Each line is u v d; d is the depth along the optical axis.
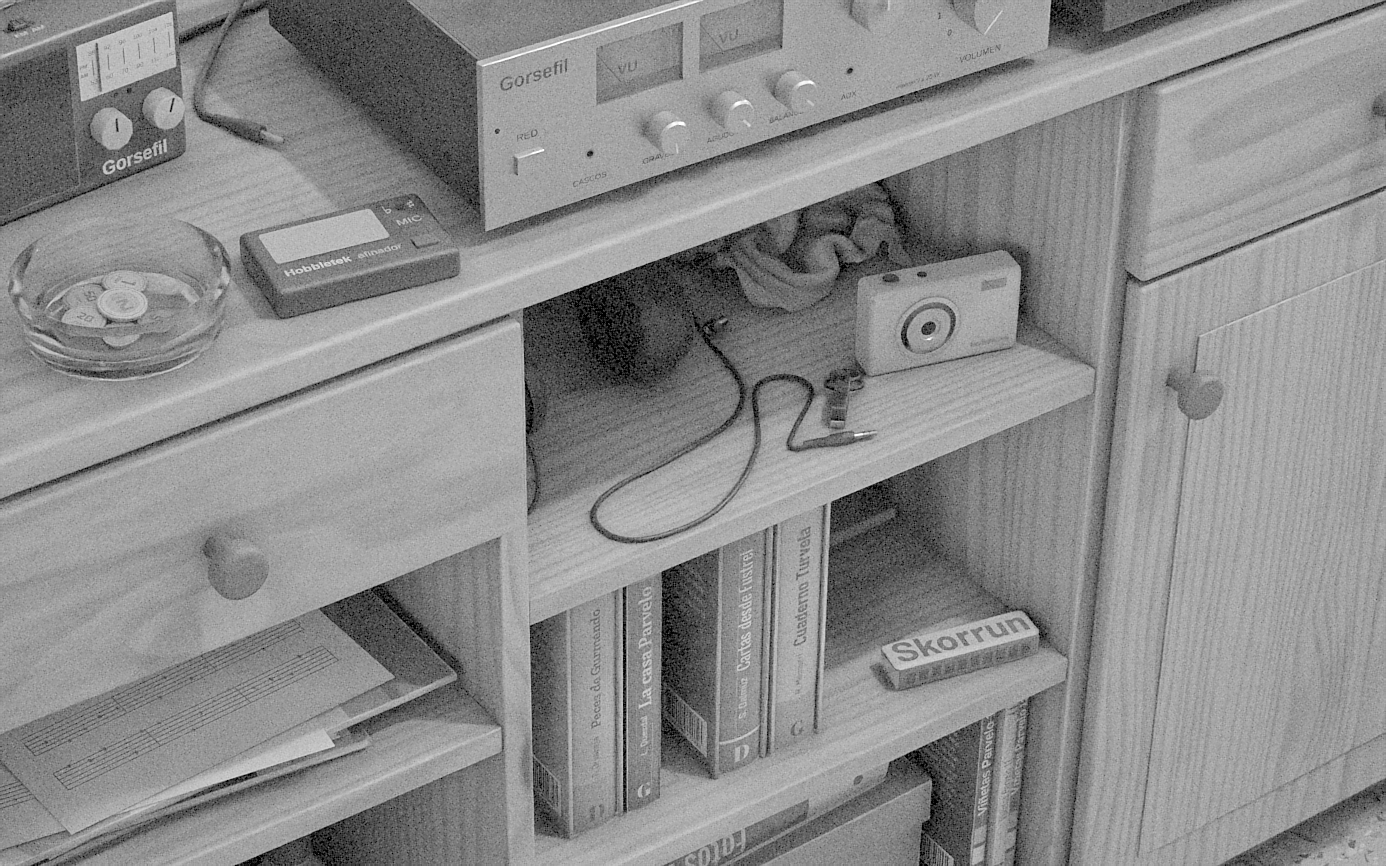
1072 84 1.895
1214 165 1.994
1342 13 2.002
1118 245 2.007
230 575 1.662
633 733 2.023
